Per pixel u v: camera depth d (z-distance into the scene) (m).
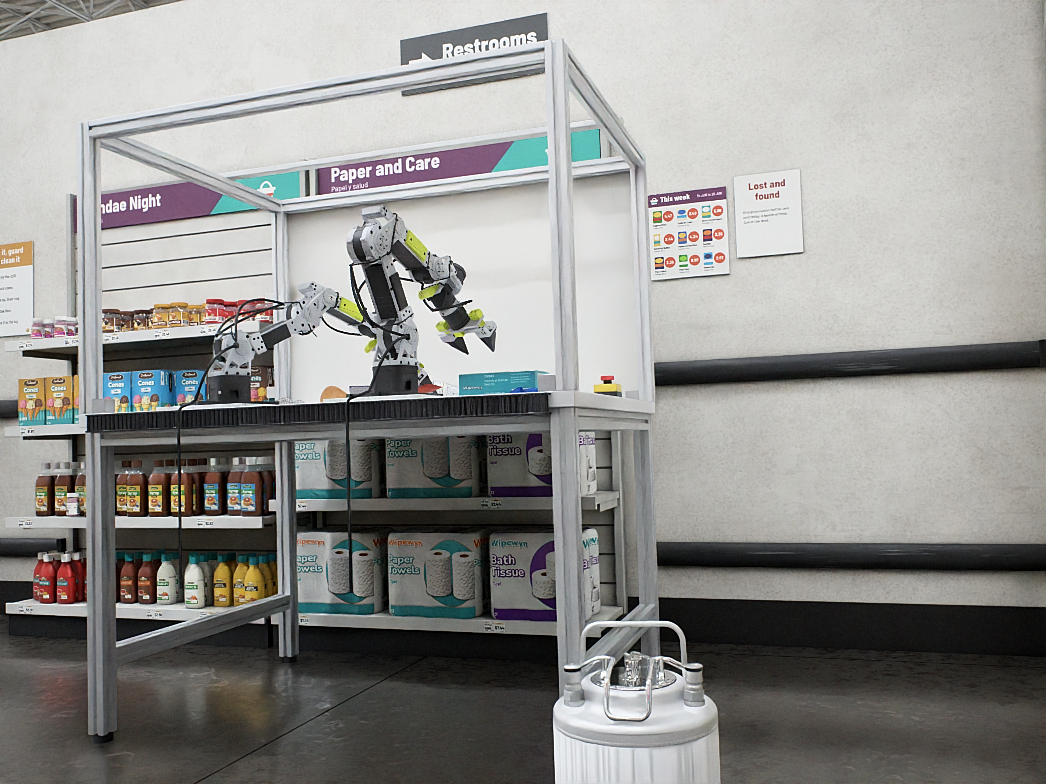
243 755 2.120
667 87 3.216
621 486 3.181
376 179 3.521
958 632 2.857
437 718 2.357
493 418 1.942
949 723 2.188
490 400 1.902
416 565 3.093
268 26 3.763
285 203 3.096
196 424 2.134
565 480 1.897
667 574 3.158
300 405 2.044
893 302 2.953
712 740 1.330
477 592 3.043
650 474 2.653
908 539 2.915
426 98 3.518
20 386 3.671
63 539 3.994
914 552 2.882
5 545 4.084
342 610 3.180
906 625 2.906
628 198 2.760
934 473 2.897
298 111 3.702
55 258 4.085
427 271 2.260
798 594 3.017
